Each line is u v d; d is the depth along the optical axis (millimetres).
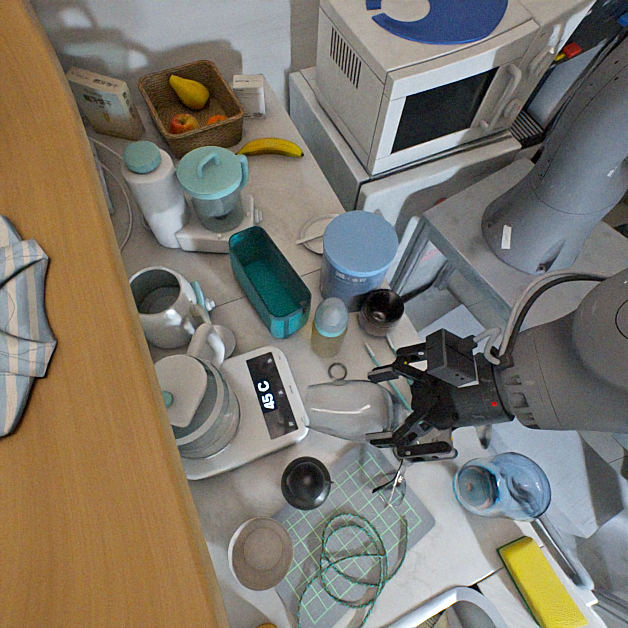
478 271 889
